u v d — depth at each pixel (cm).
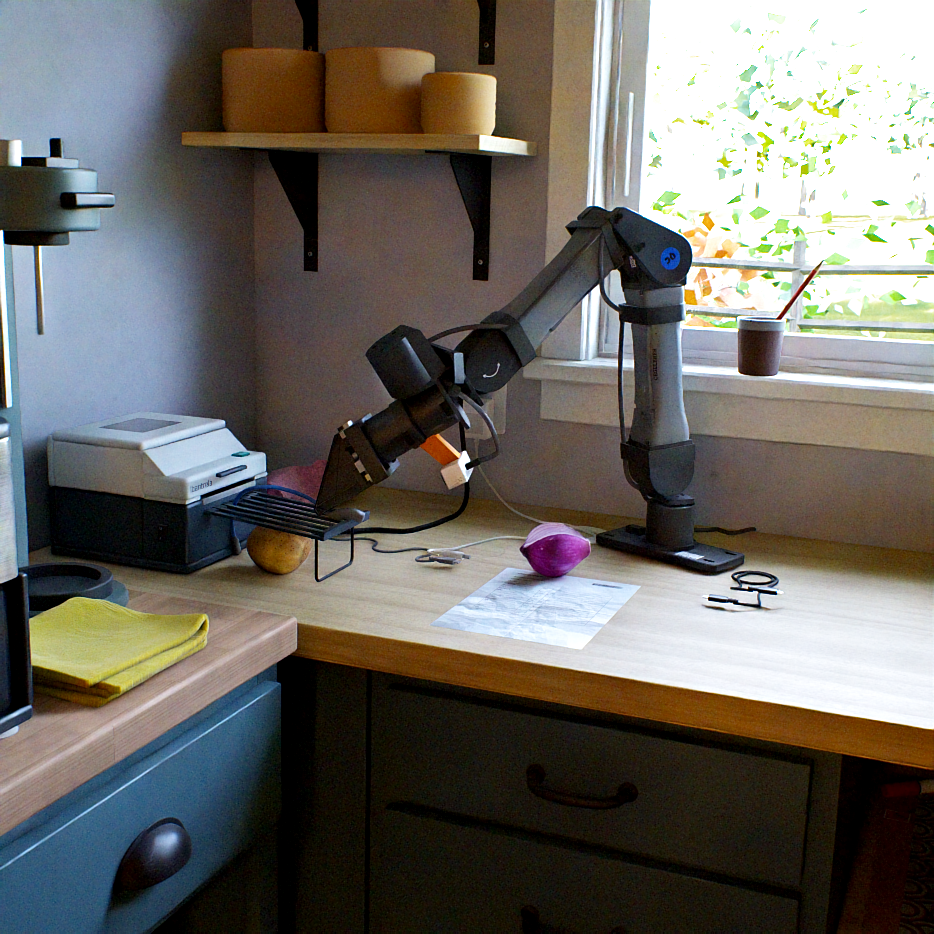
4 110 146.0
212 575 149.8
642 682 120.6
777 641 132.4
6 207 115.7
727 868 122.9
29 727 101.8
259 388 202.8
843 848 134.2
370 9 183.9
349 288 193.5
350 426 144.2
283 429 202.5
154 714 108.2
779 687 119.9
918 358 169.2
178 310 181.4
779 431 171.6
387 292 191.2
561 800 123.1
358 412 196.9
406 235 188.3
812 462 172.1
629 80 176.8
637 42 175.4
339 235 192.5
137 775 108.2
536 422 186.1
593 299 180.3
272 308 199.2
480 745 130.7
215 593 143.2
